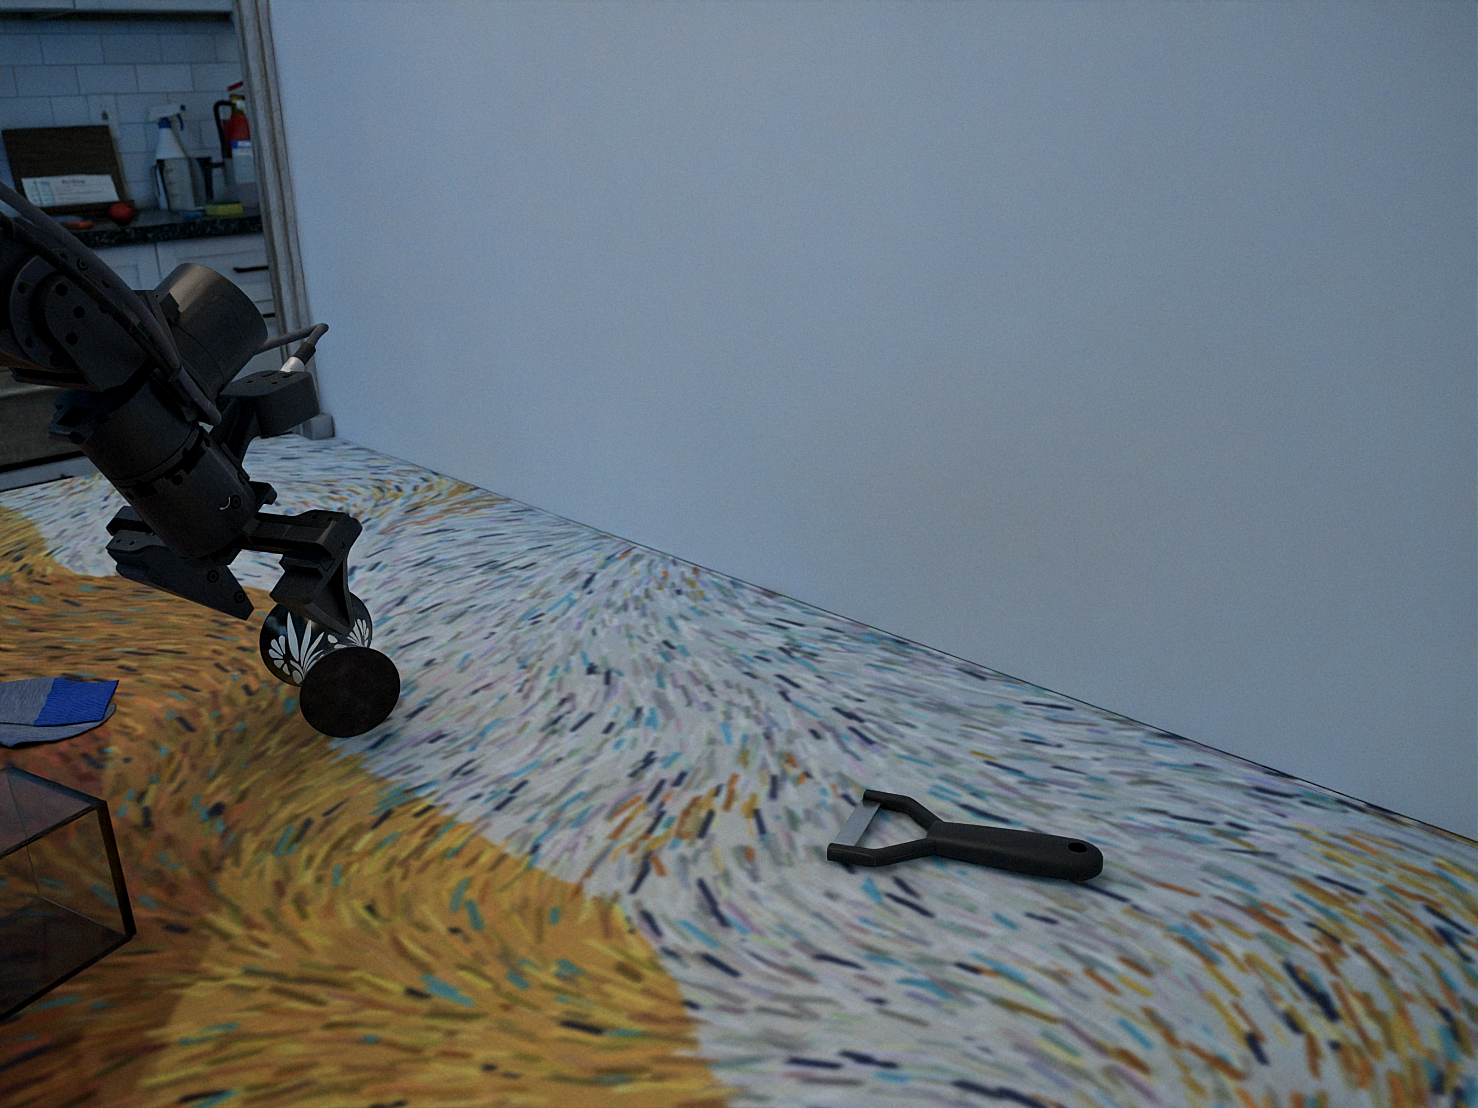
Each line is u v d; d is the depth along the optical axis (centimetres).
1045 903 62.3
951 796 72.2
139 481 68.0
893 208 84.2
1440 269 60.5
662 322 104.9
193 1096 51.3
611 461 115.2
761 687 86.4
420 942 60.8
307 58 139.1
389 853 68.2
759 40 89.3
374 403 147.4
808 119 87.8
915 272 84.2
